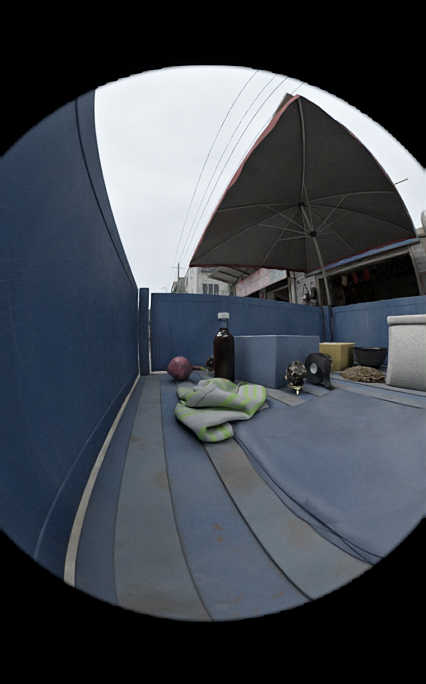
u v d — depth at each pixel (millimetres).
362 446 113
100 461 711
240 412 229
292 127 356
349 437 139
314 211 1834
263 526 66
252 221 2009
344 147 329
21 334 52
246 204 1510
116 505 81
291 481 104
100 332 190
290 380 353
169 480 123
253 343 456
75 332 121
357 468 86
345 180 777
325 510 59
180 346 653
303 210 1803
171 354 644
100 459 729
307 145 526
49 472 50
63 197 58
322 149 493
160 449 169
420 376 172
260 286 5620
